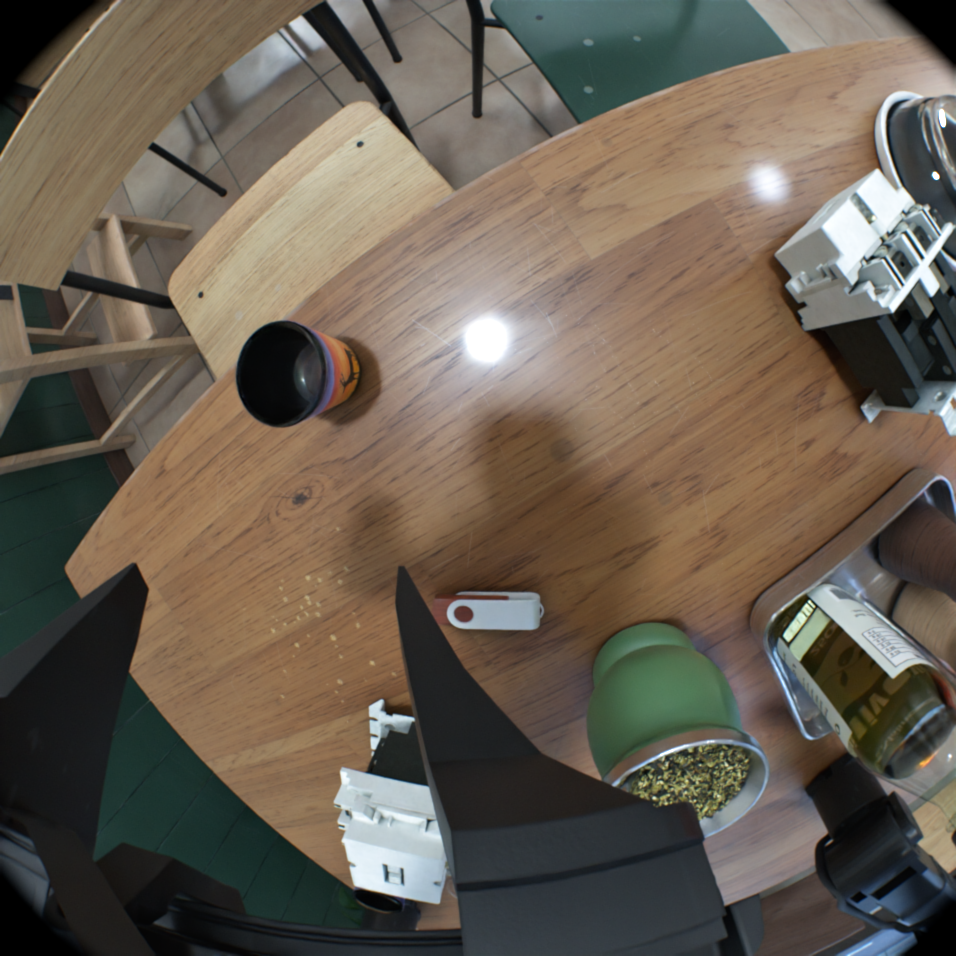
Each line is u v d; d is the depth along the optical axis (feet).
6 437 2.311
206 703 1.048
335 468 0.841
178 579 0.951
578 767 0.961
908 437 0.707
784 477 0.761
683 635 0.812
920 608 0.687
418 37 2.529
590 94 1.394
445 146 2.795
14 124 2.448
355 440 0.825
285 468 0.852
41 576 2.260
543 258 0.719
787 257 0.596
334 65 2.635
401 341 0.775
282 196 1.607
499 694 0.925
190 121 2.806
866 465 0.734
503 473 0.813
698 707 0.572
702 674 0.635
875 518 0.703
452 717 0.218
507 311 0.747
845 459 0.738
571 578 0.847
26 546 2.222
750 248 0.671
